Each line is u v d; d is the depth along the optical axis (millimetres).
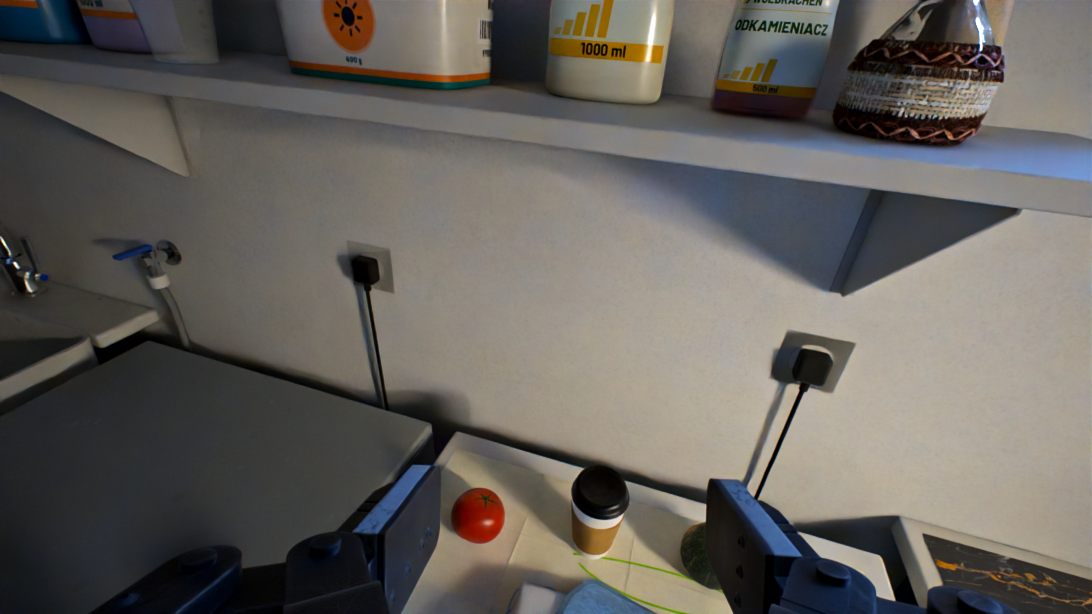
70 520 563
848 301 539
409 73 385
